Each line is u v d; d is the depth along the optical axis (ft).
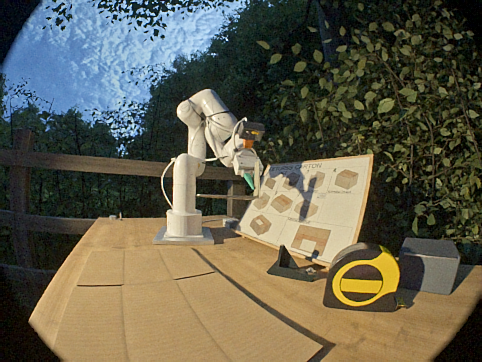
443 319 0.313
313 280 1.005
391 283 0.561
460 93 1.350
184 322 0.571
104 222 2.001
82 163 2.379
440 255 0.551
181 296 0.768
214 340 0.488
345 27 5.653
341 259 0.706
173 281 0.910
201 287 0.886
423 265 0.617
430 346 0.230
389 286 0.563
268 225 1.805
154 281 0.868
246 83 19.207
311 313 0.671
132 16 8.304
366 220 4.741
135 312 0.558
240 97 20.042
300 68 3.127
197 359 0.380
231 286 0.925
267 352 0.432
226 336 0.516
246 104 22.585
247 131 1.603
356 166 1.447
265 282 1.018
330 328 0.541
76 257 0.896
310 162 1.941
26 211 1.677
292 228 1.565
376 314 0.551
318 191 1.613
